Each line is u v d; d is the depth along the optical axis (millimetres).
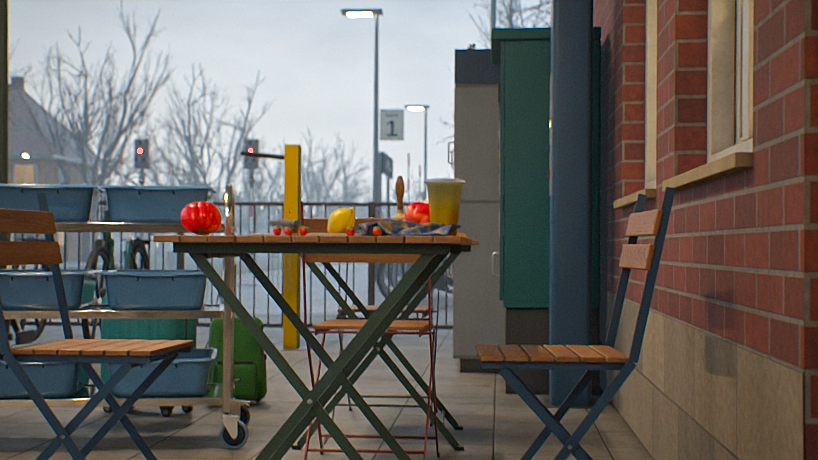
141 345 3255
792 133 2339
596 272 6257
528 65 6299
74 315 4483
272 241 2926
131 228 4508
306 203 9727
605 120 6427
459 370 7474
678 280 3796
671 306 3947
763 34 2603
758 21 2654
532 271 6281
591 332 5809
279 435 2996
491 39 6306
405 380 4541
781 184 2426
